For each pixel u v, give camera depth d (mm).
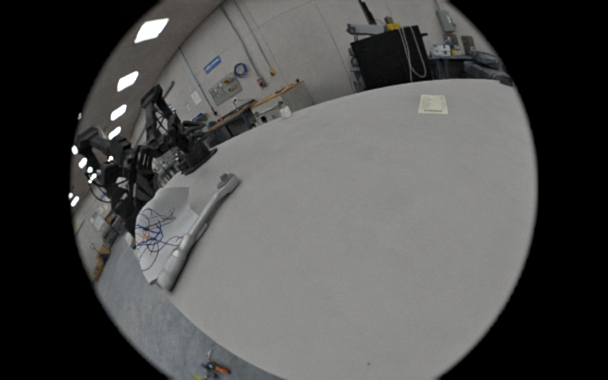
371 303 96
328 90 3021
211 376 496
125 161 257
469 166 133
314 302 113
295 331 98
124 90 2238
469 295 60
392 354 60
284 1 1851
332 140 312
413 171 171
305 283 129
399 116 286
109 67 1038
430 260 97
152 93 427
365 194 179
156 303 1190
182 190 338
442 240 102
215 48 2699
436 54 1572
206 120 4175
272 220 209
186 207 351
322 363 72
